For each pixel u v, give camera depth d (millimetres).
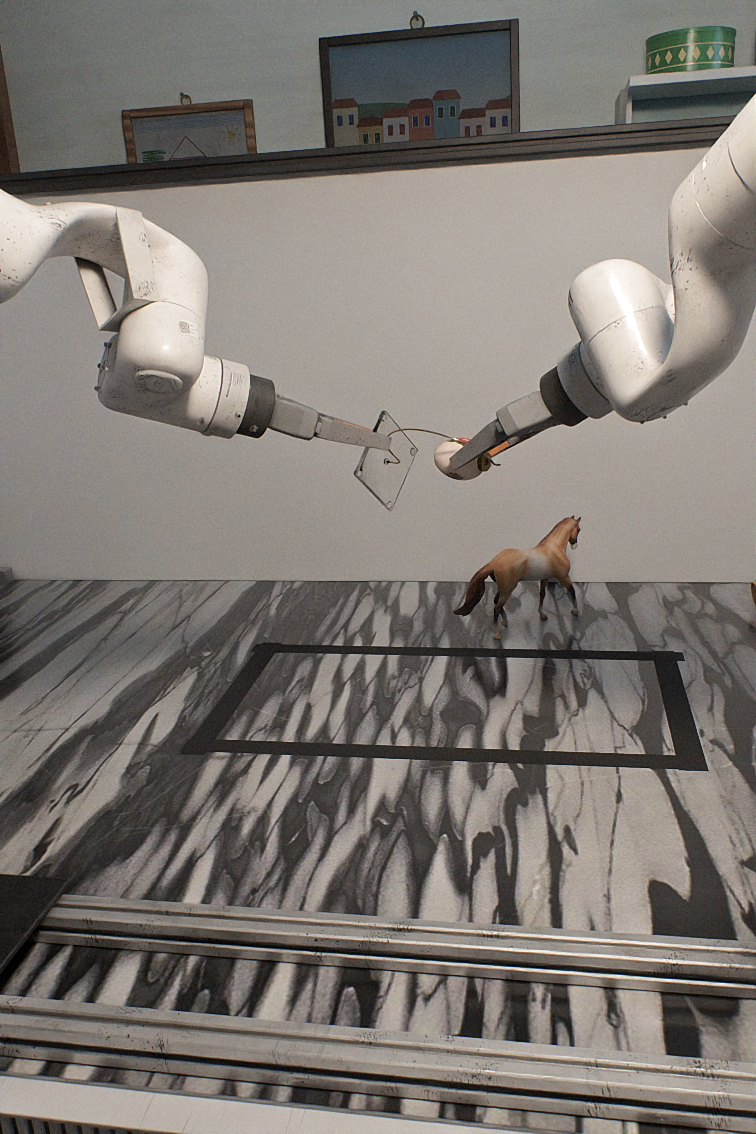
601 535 1618
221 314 1612
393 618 1534
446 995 746
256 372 1633
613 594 1583
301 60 2066
